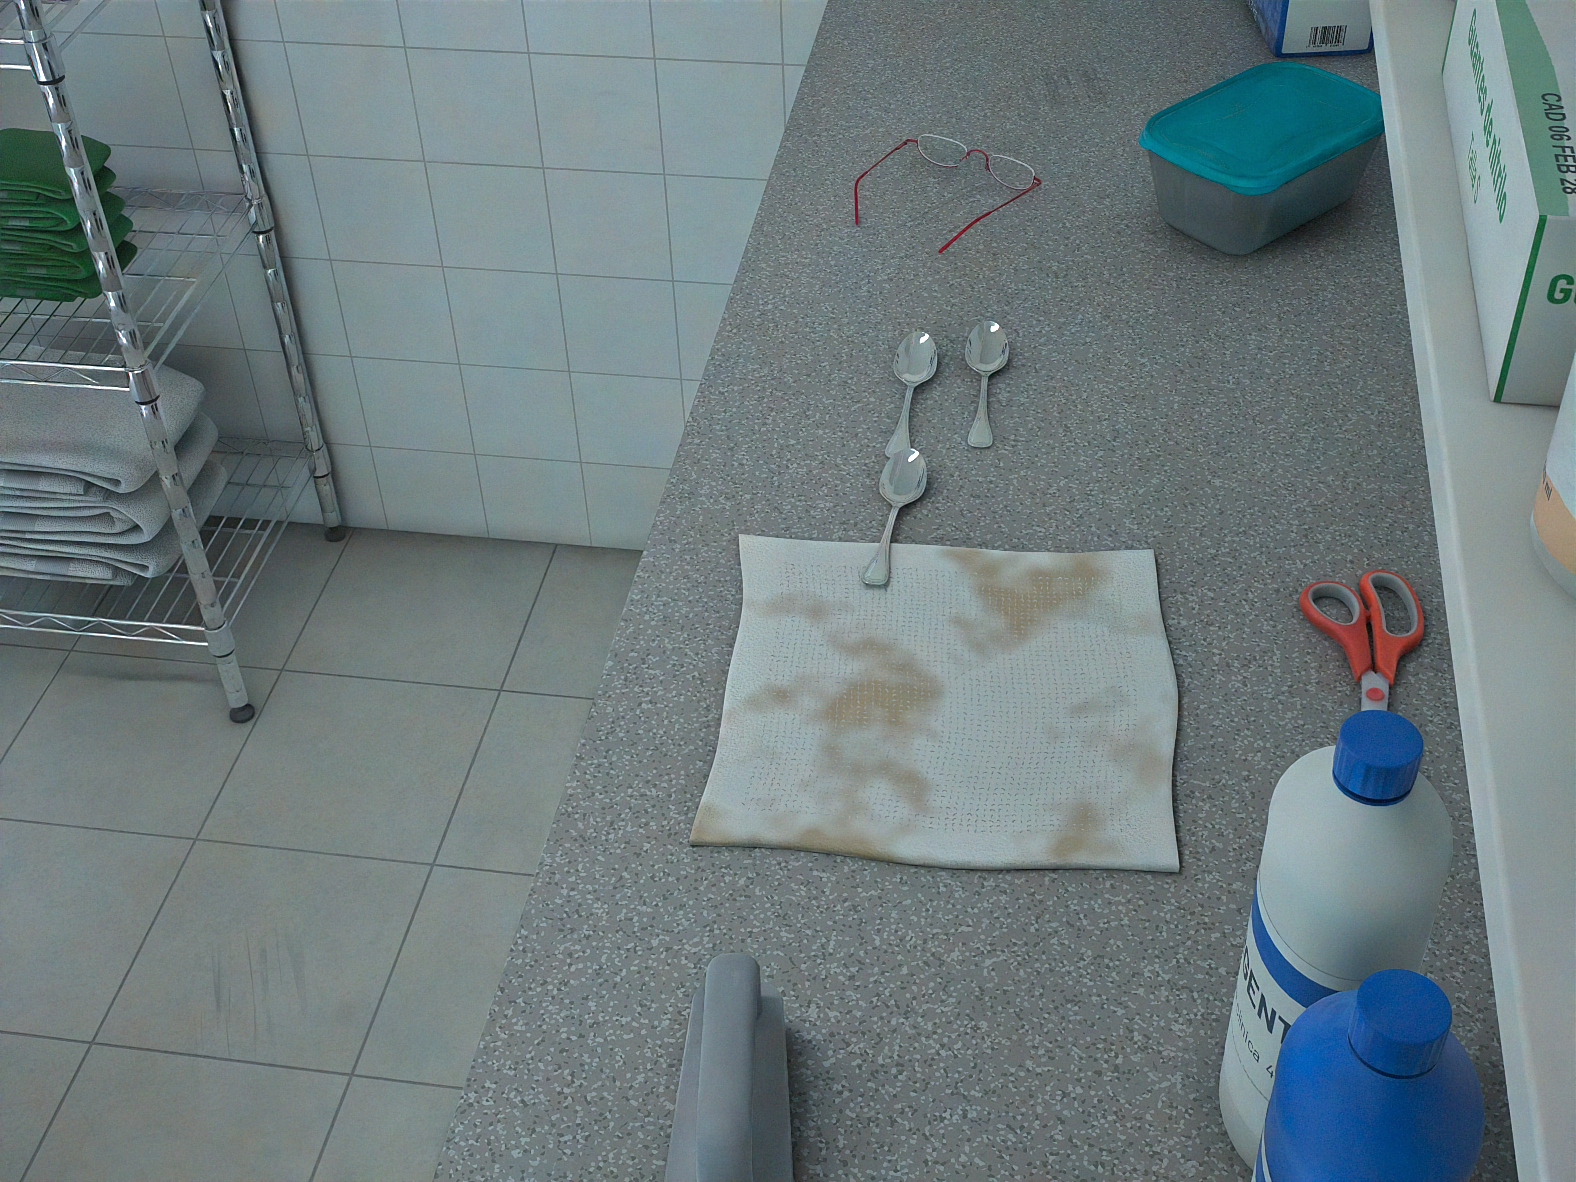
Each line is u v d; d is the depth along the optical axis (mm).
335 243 2523
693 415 1486
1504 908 493
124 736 2541
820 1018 1069
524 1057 1056
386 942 2275
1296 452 1428
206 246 2385
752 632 1295
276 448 2753
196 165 2479
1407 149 775
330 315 2601
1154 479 1410
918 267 1630
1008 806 1175
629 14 2248
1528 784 522
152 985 2239
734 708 1242
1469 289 699
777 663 1273
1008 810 1172
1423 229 730
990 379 1508
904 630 1294
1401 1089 741
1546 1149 440
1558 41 688
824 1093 1033
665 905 1131
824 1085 1037
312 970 2248
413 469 2755
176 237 2558
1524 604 575
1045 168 1745
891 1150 1006
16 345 2561
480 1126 1025
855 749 1214
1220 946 1097
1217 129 1618
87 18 2033
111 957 2271
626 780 1206
